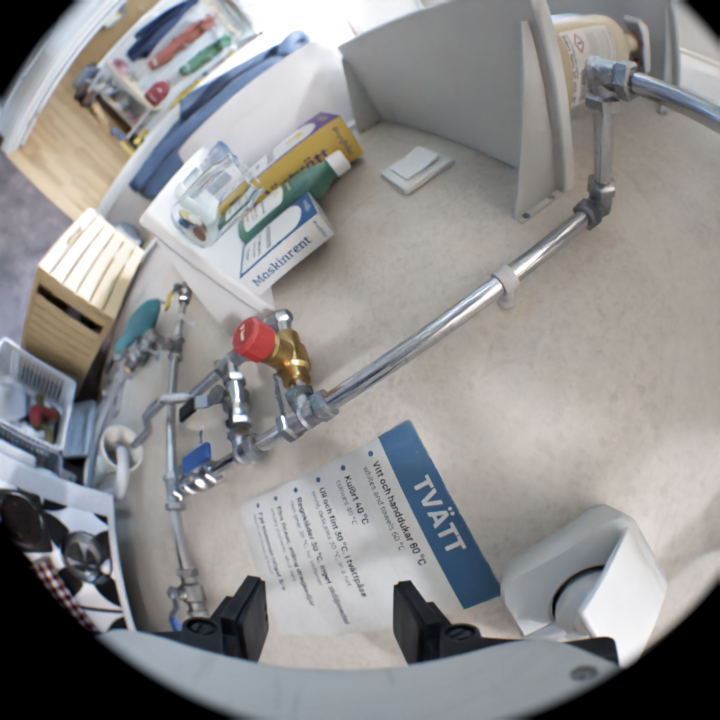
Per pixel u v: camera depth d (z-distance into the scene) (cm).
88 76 105.2
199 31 152.9
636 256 16.6
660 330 13.5
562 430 14.5
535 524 12.3
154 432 36.9
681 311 12.9
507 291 18.2
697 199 14.4
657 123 20.1
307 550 17.2
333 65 50.0
